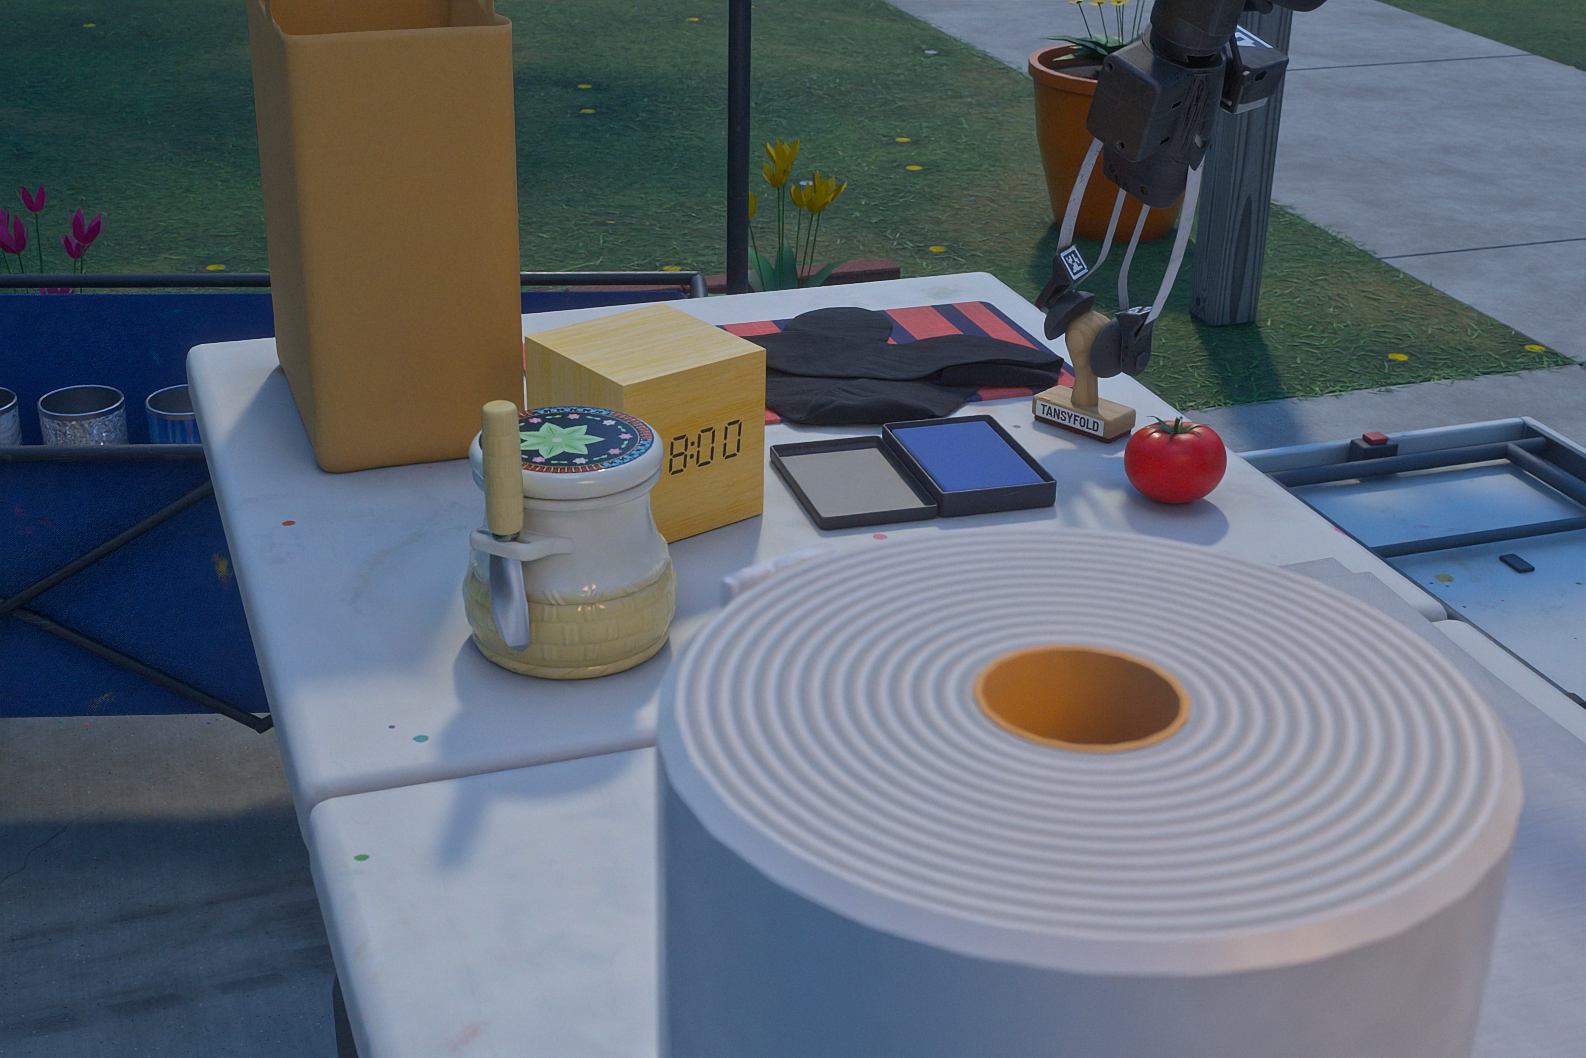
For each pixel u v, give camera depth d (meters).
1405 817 0.384
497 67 1.189
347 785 0.953
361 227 1.202
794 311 1.542
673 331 1.199
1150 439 1.223
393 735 0.987
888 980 0.360
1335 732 0.411
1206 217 3.731
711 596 1.123
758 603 0.456
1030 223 4.305
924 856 0.370
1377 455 3.090
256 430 1.318
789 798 0.386
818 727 0.409
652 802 0.939
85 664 1.961
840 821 0.379
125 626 1.947
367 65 1.167
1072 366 1.450
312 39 1.149
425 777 0.963
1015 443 1.284
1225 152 3.644
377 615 1.096
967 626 0.449
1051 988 0.350
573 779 0.955
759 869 0.372
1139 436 1.230
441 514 1.210
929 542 0.486
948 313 1.536
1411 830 0.380
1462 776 0.397
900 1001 0.361
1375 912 0.359
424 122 1.190
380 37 1.163
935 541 0.486
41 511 1.893
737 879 0.379
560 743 0.986
